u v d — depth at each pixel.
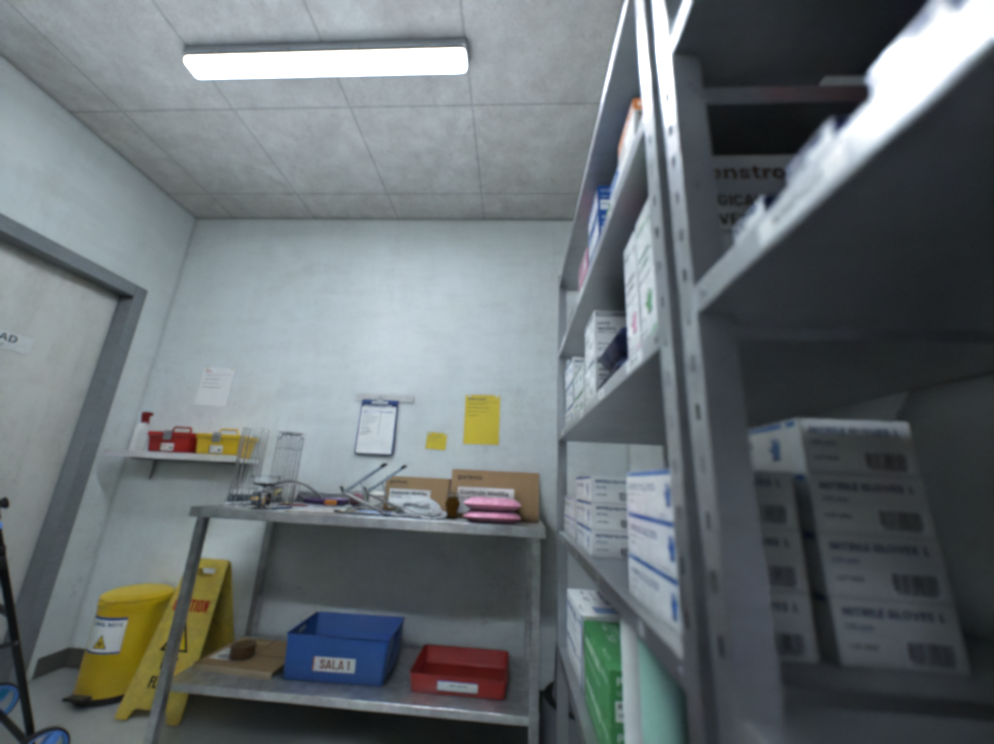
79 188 2.098
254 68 1.680
